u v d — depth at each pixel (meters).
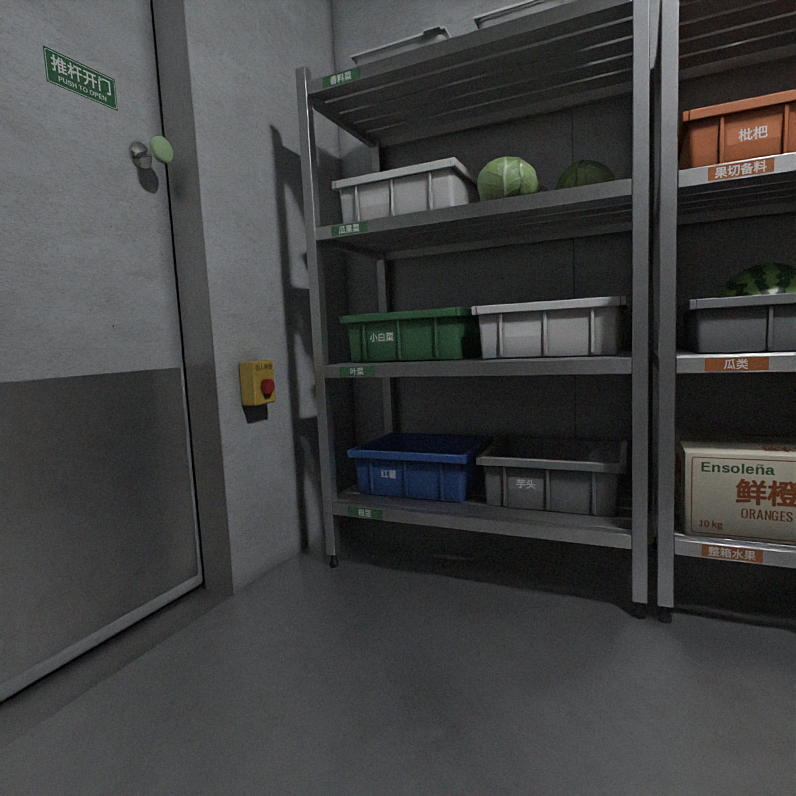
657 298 1.467
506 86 1.429
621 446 1.430
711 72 1.363
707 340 1.117
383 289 1.818
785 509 1.065
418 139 1.720
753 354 1.056
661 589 1.152
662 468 1.123
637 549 1.163
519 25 1.139
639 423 1.131
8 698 1.012
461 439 1.693
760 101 1.043
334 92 1.417
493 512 1.353
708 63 1.363
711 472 1.111
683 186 1.047
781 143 1.049
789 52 1.292
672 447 1.110
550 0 1.243
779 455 1.060
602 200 1.126
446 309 1.368
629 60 1.321
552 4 1.259
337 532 1.524
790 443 1.158
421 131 1.706
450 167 1.326
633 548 1.167
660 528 1.138
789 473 1.055
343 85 1.335
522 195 1.178
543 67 1.336
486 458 1.370
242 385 1.402
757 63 1.322
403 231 1.462
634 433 1.138
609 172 1.336
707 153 1.103
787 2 1.111
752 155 1.072
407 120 1.621
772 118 1.049
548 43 1.226
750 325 1.081
